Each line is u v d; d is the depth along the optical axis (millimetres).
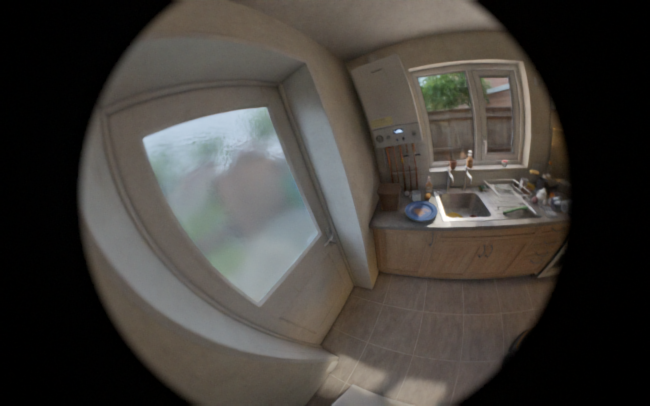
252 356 183
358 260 1026
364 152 968
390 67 562
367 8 232
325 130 608
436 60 467
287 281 616
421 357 382
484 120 512
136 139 120
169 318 77
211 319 200
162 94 149
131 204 123
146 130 144
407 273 1071
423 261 894
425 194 951
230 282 389
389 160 1148
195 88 244
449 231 659
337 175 714
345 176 690
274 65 379
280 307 548
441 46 362
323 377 434
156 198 199
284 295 585
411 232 843
